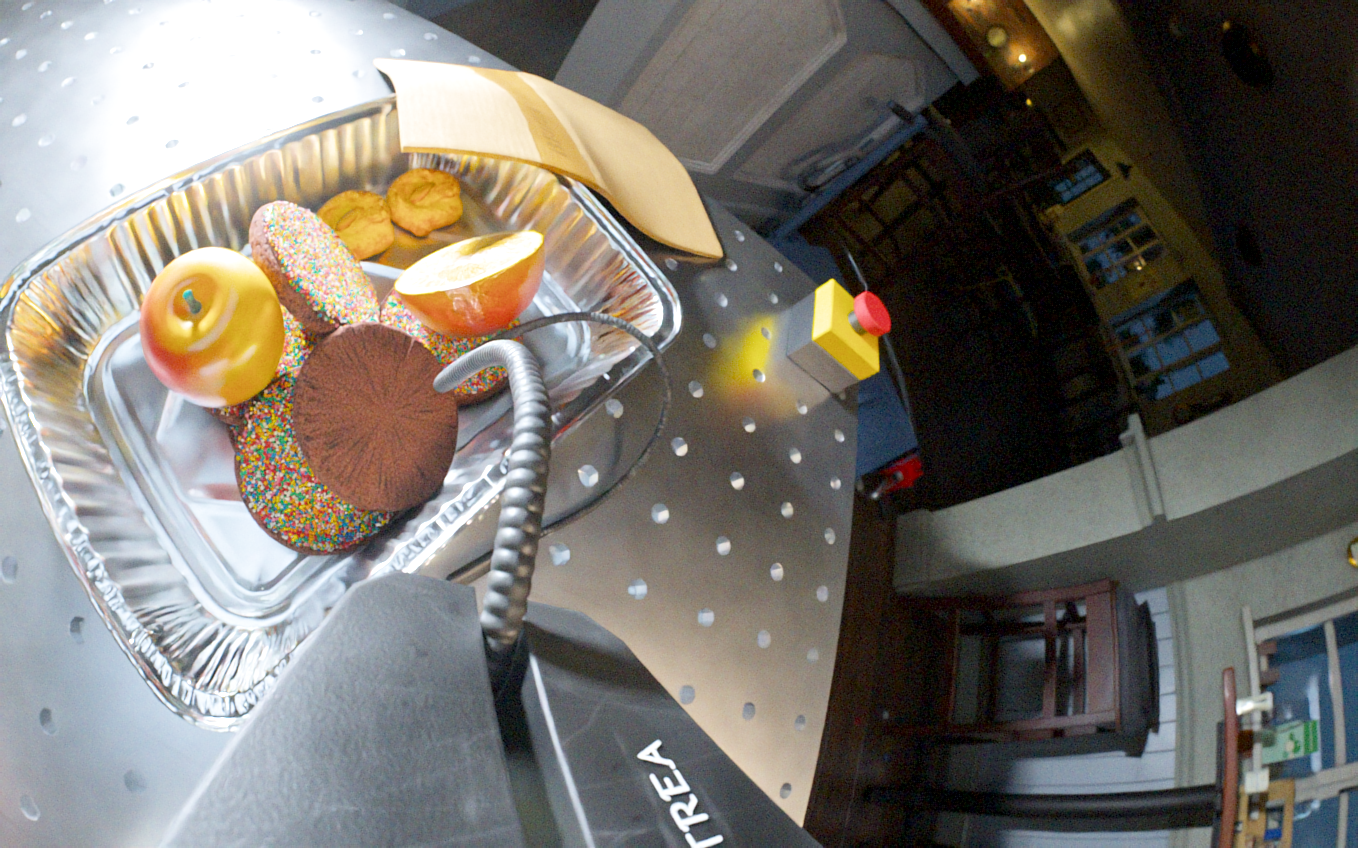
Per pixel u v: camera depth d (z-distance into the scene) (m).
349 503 0.182
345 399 0.183
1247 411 0.731
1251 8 0.564
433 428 0.225
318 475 0.170
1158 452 0.958
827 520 0.393
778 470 0.379
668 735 0.051
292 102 0.248
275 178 0.200
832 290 0.422
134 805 0.098
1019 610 1.531
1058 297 4.639
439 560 0.227
